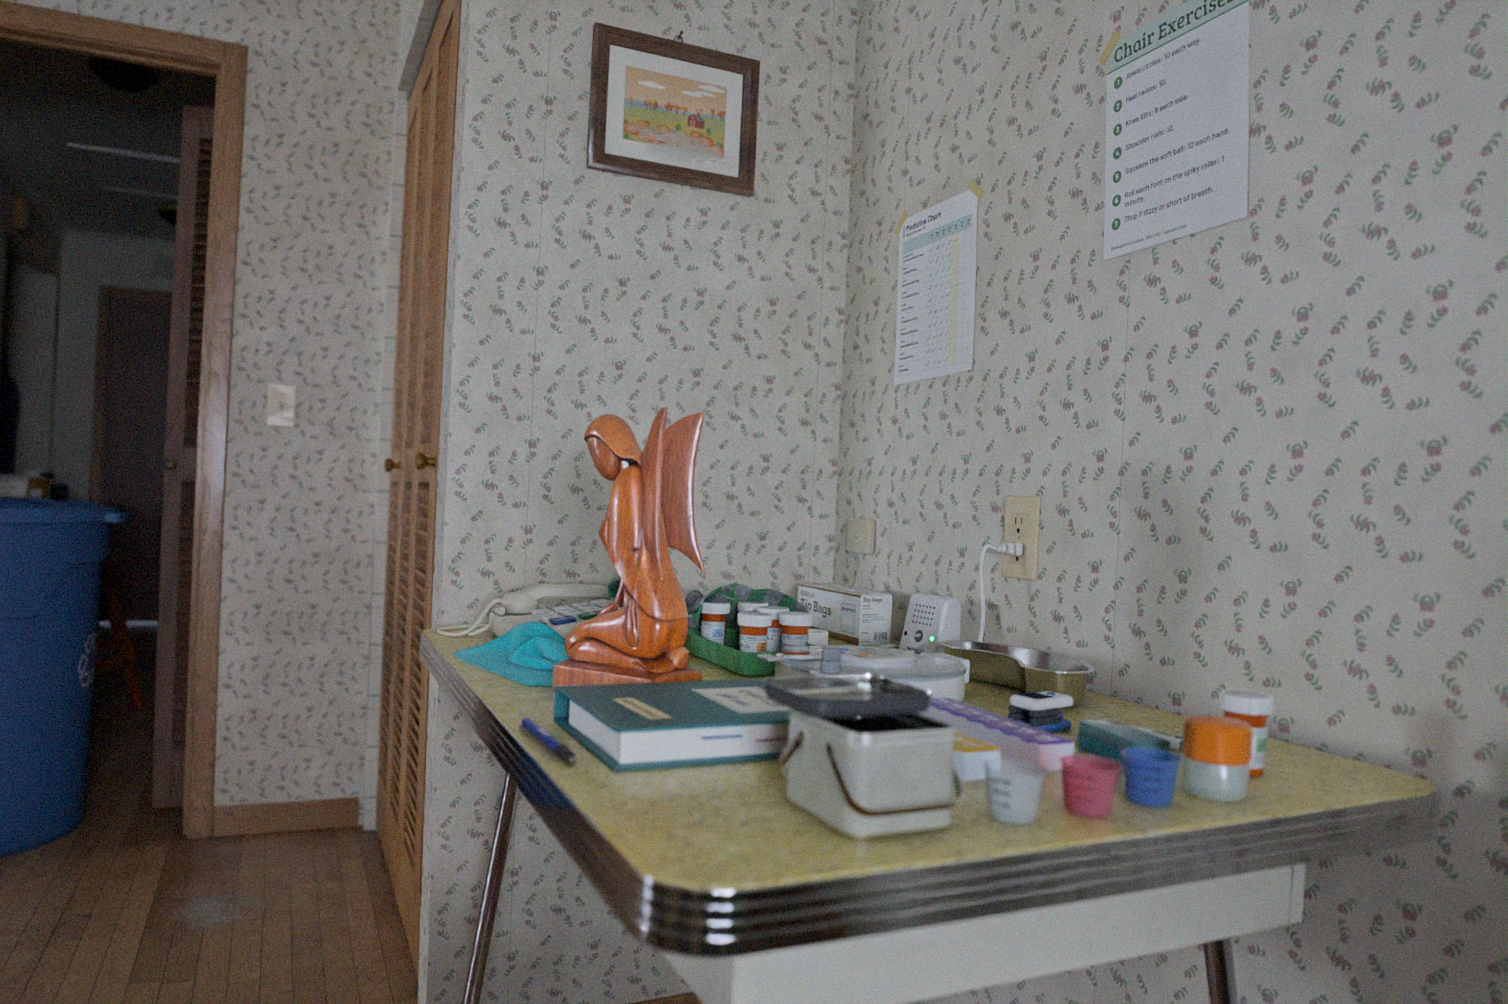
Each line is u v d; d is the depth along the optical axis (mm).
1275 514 1058
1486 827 855
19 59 3563
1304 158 1041
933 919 625
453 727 1626
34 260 5602
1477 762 865
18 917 2127
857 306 1862
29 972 1895
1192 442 1161
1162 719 1096
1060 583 1349
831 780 683
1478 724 865
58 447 6167
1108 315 1289
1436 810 835
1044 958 771
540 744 873
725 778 794
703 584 1798
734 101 1796
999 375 1483
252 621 2719
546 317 1674
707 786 769
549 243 1674
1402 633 930
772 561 1853
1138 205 1247
